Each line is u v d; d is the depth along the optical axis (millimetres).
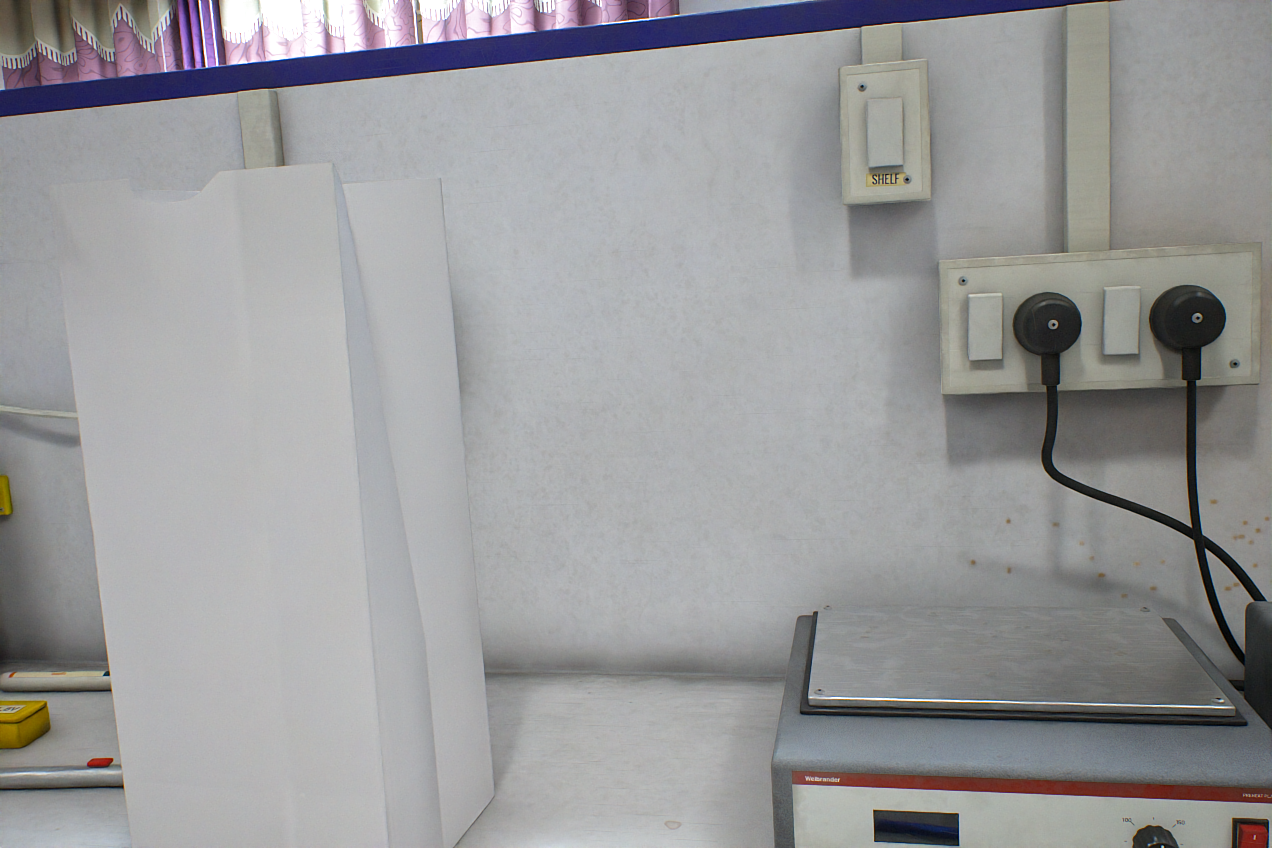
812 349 719
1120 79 658
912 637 630
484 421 773
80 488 850
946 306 665
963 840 488
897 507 722
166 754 515
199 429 487
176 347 484
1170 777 467
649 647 772
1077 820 477
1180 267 635
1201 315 612
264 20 4724
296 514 480
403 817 499
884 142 654
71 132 807
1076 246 664
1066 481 651
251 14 4825
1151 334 643
